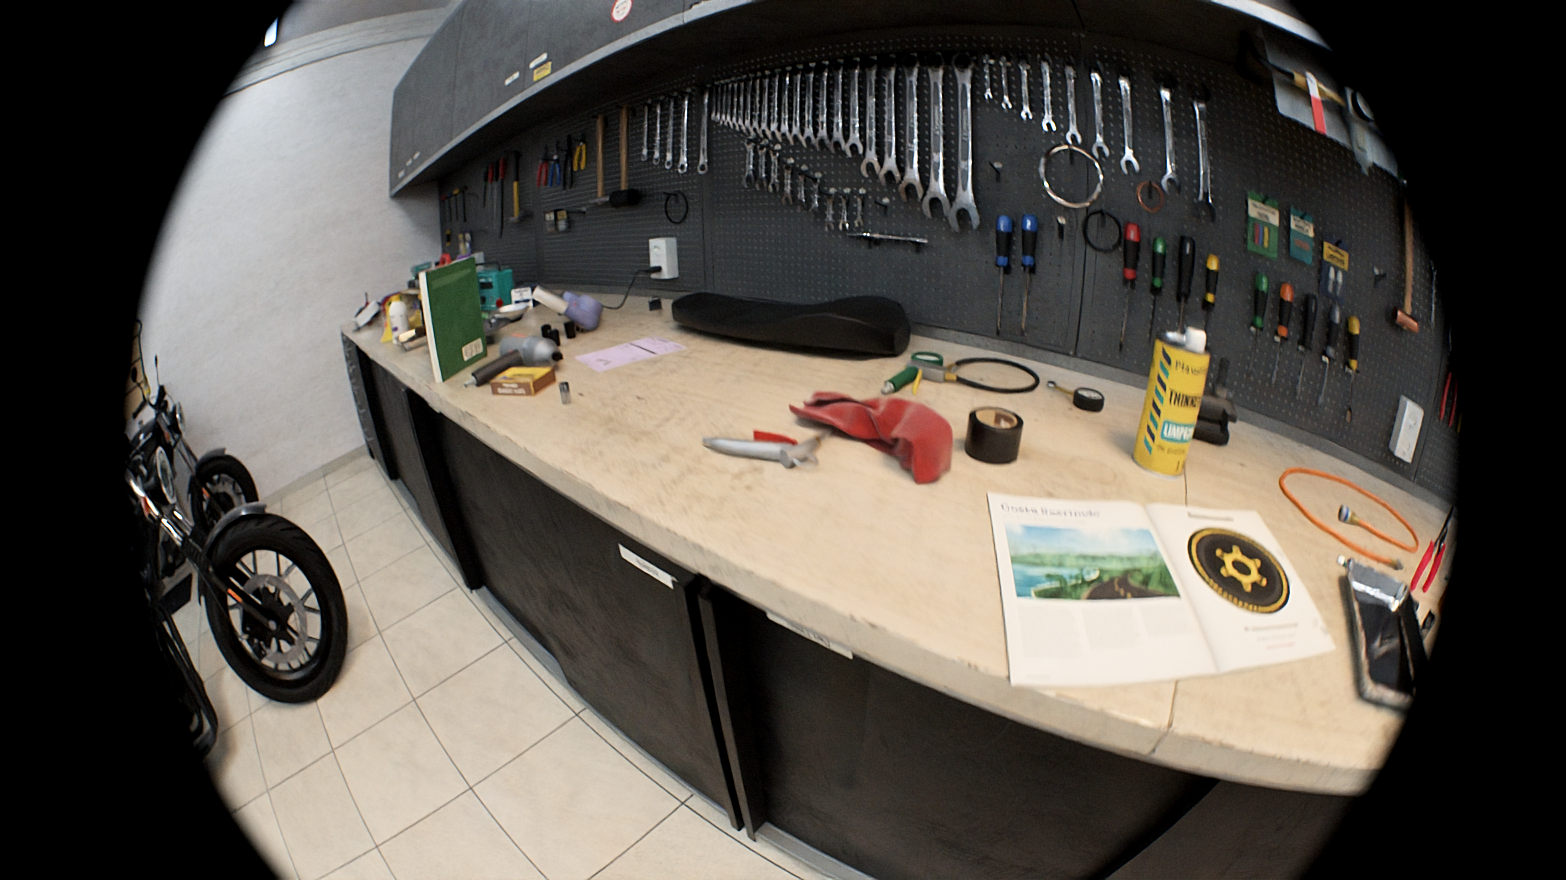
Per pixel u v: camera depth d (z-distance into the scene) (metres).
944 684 0.404
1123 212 0.816
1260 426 0.768
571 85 1.248
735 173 1.321
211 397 1.509
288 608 0.981
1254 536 0.470
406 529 1.992
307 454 2.283
